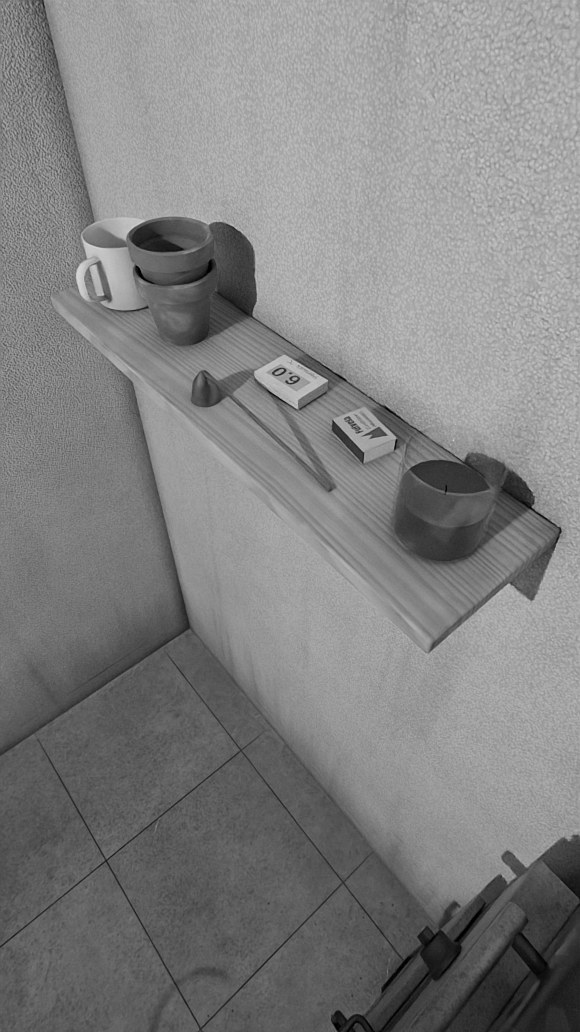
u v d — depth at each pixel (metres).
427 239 0.497
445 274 0.500
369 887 1.447
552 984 0.556
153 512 1.489
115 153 0.830
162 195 0.787
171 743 1.668
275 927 1.392
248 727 1.701
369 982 1.328
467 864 1.069
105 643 1.663
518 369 0.489
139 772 1.616
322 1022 1.283
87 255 0.722
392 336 0.583
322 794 1.585
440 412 0.581
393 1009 0.828
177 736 1.681
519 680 0.689
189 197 0.740
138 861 1.477
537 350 0.467
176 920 1.399
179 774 1.614
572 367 0.451
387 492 0.558
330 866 1.476
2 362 1.025
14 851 1.488
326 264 0.606
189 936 1.379
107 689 1.770
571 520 0.521
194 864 1.475
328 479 0.568
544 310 0.446
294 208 0.603
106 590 1.539
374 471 0.576
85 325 0.737
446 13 0.399
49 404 1.129
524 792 0.799
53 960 1.347
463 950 0.703
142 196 0.829
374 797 1.291
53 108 0.864
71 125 0.891
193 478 1.214
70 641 1.560
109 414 1.233
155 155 0.754
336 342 0.653
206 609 1.633
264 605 1.249
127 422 1.275
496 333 0.489
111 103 0.776
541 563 0.573
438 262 0.499
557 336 0.448
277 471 0.574
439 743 0.925
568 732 0.665
